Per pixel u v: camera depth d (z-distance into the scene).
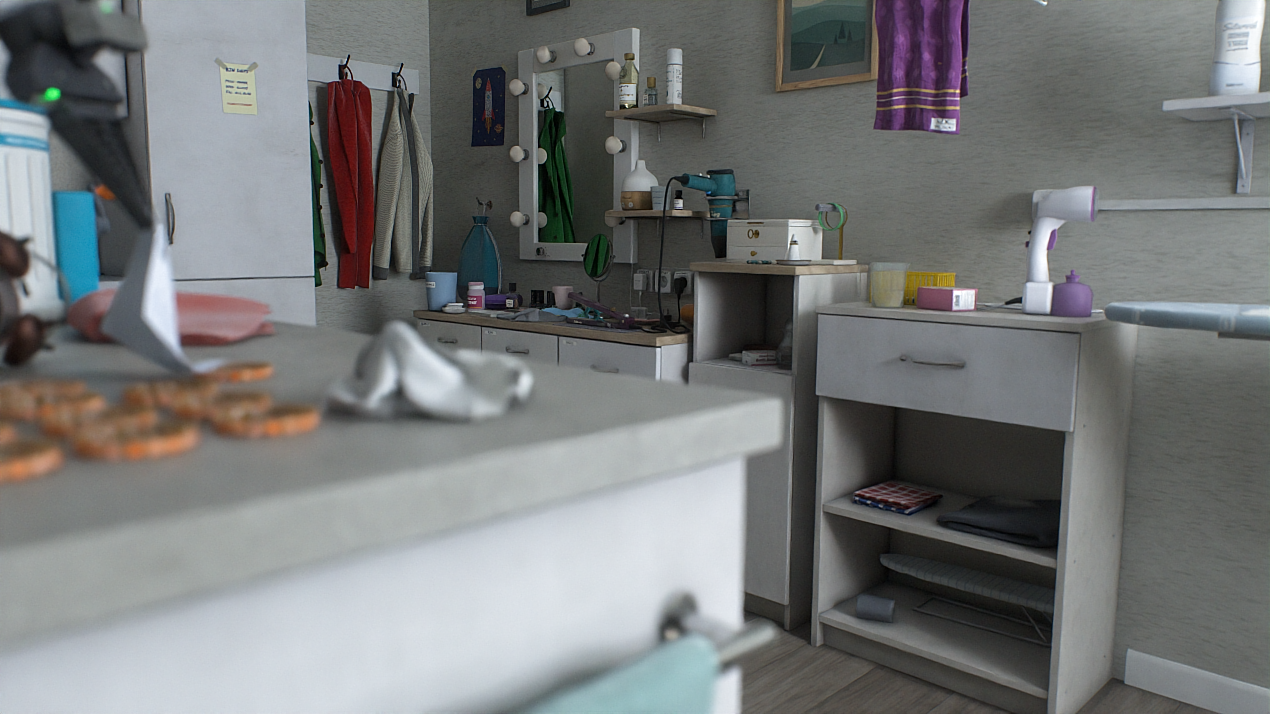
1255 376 1.963
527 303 3.642
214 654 0.431
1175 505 2.090
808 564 2.498
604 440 0.573
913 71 2.140
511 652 0.561
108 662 0.398
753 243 2.598
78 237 1.239
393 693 0.503
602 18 3.227
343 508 0.449
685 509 0.667
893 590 2.522
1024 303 2.026
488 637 0.547
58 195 1.218
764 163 2.799
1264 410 1.957
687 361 2.647
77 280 1.243
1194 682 2.082
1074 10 2.154
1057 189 2.173
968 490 2.418
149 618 0.409
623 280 3.260
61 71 0.692
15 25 0.690
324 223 3.698
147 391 0.690
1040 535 1.980
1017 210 2.283
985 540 2.048
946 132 2.096
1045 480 2.277
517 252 3.660
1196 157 2.006
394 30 3.840
